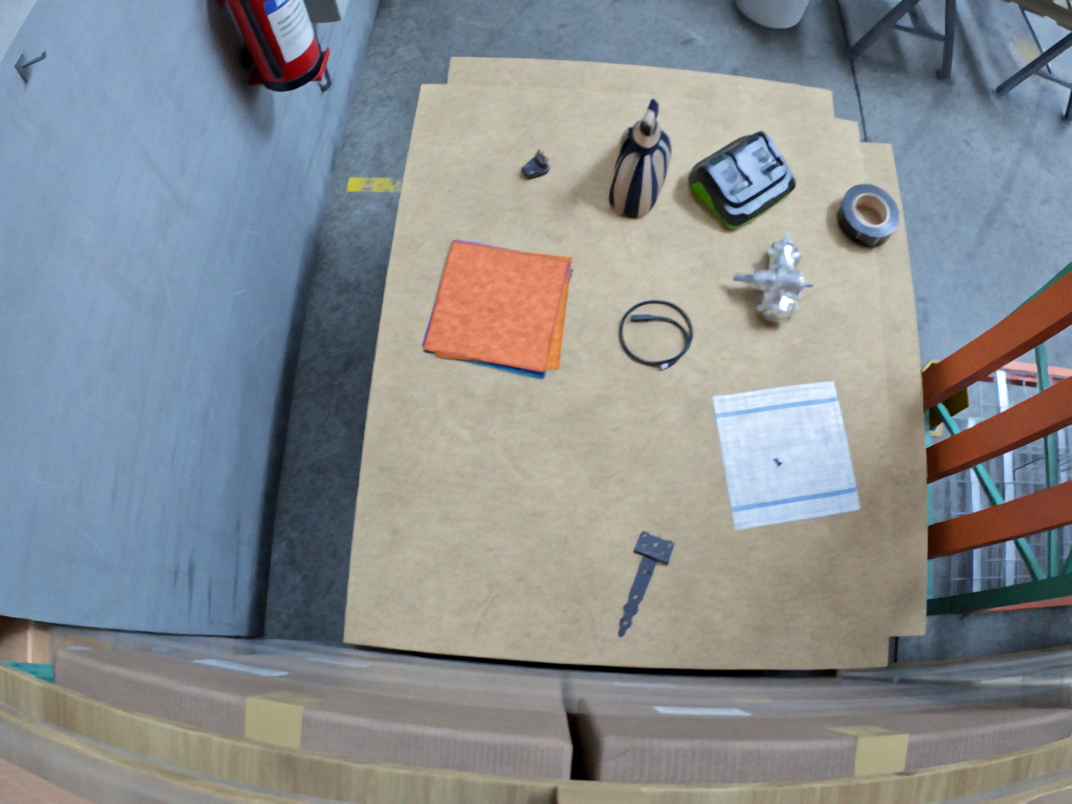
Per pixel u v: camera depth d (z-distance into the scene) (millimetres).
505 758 583
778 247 1521
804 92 1690
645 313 1550
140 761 238
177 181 1337
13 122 779
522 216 1608
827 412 1494
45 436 984
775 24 2479
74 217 1003
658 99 1690
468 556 1426
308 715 592
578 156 1647
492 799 322
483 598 1406
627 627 1389
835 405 1498
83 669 595
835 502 1447
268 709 591
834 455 1471
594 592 1408
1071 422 1071
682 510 1447
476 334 1531
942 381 1485
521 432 1487
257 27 1333
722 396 1503
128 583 1251
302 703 617
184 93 1293
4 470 873
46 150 885
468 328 1535
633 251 1586
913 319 1533
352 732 588
